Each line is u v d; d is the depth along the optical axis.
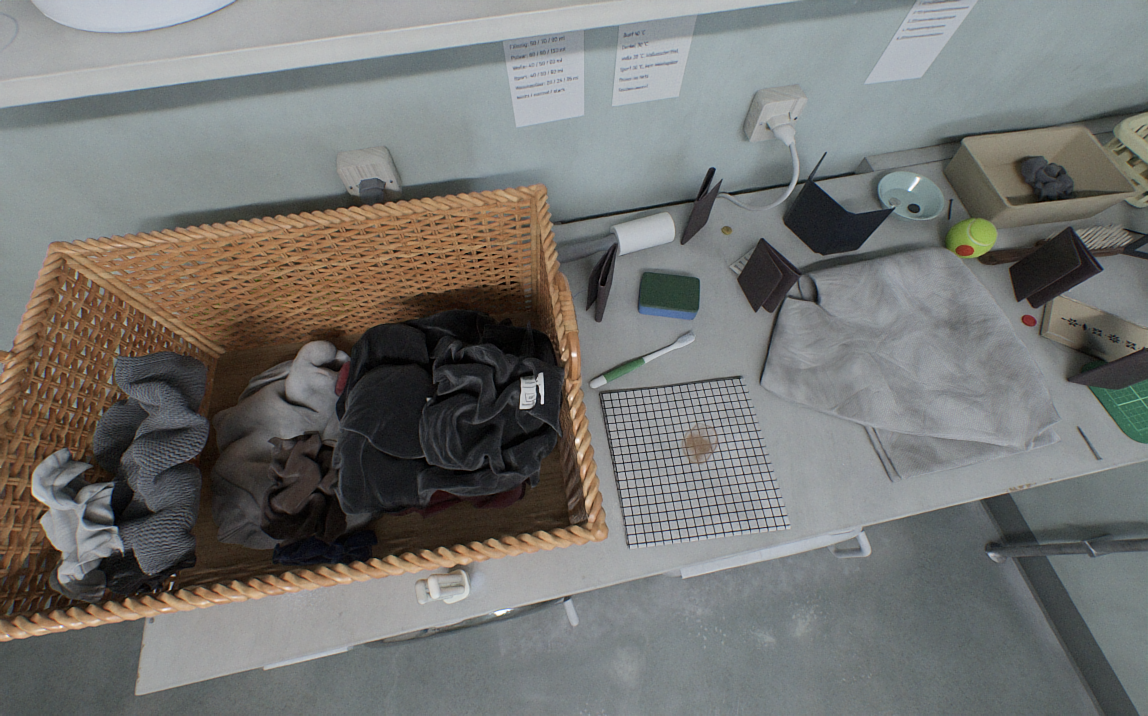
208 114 0.602
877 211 0.739
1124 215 0.867
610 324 0.777
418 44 0.344
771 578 1.429
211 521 0.639
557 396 0.427
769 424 0.704
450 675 1.329
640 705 1.298
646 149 0.803
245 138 0.641
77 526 0.436
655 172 0.856
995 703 1.295
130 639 1.371
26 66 0.317
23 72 0.315
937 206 0.852
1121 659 1.219
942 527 1.487
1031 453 0.684
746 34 0.655
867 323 0.752
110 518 0.419
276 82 0.585
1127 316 0.778
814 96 0.775
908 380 0.713
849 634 1.366
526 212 0.593
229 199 0.722
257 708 1.300
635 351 0.756
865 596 1.407
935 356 0.729
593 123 0.734
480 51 0.602
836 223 0.765
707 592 1.414
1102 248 0.812
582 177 0.830
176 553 0.424
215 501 0.591
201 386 0.491
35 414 0.480
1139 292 0.797
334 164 0.705
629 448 0.684
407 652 1.353
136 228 0.734
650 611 1.394
